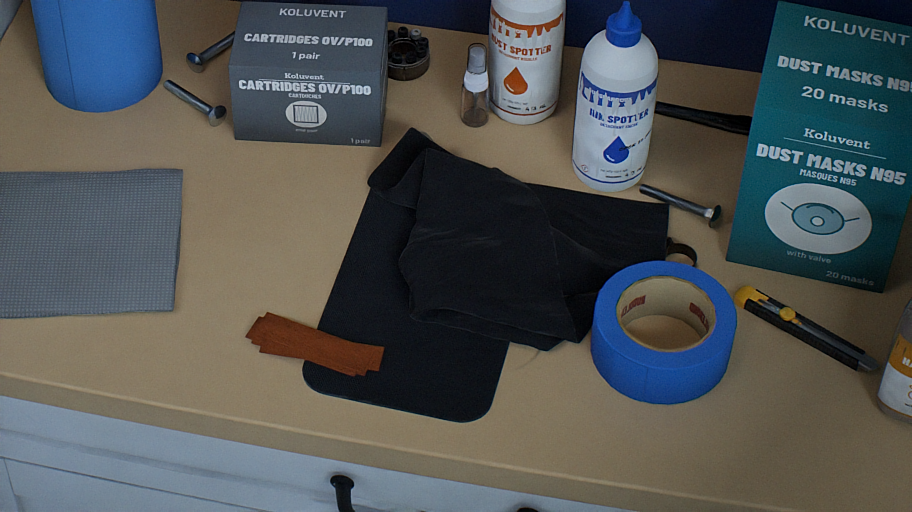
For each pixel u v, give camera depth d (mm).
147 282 1543
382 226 1584
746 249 1518
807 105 1405
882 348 1454
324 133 1656
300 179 1636
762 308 1481
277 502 1565
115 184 1632
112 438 1577
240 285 1545
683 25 1695
